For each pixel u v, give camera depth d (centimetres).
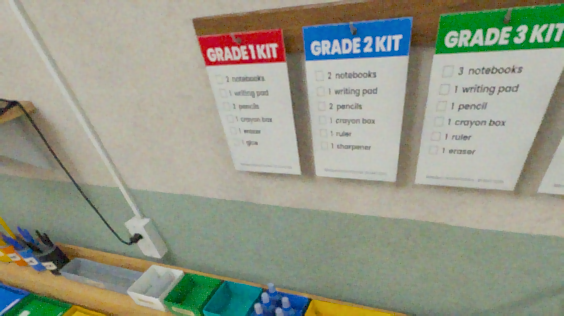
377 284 78.4
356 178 56.7
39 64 67.3
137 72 60.4
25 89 73.9
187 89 59.2
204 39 49.1
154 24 52.9
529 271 60.8
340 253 75.4
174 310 91.2
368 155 52.9
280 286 93.8
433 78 42.2
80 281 108.0
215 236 87.9
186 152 70.1
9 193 112.4
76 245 123.0
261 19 45.9
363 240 70.0
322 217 69.5
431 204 58.2
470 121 44.2
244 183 70.5
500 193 52.5
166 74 58.6
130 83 62.7
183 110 62.7
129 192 87.2
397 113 46.8
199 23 49.3
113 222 101.5
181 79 58.2
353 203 64.1
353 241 71.3
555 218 52.2
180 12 50.2
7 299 119.3
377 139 50.5
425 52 42.8
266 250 84.3
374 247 70.3
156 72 59.0
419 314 80.8
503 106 41.7
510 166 46.5
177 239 95.5
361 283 80.3
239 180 70.4
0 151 79.9
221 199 76.7
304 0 43.5
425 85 45.5
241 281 92.4
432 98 43.9
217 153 67.3
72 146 82.3
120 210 95.3
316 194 65.7
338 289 85.2
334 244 74.0
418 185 56.5
